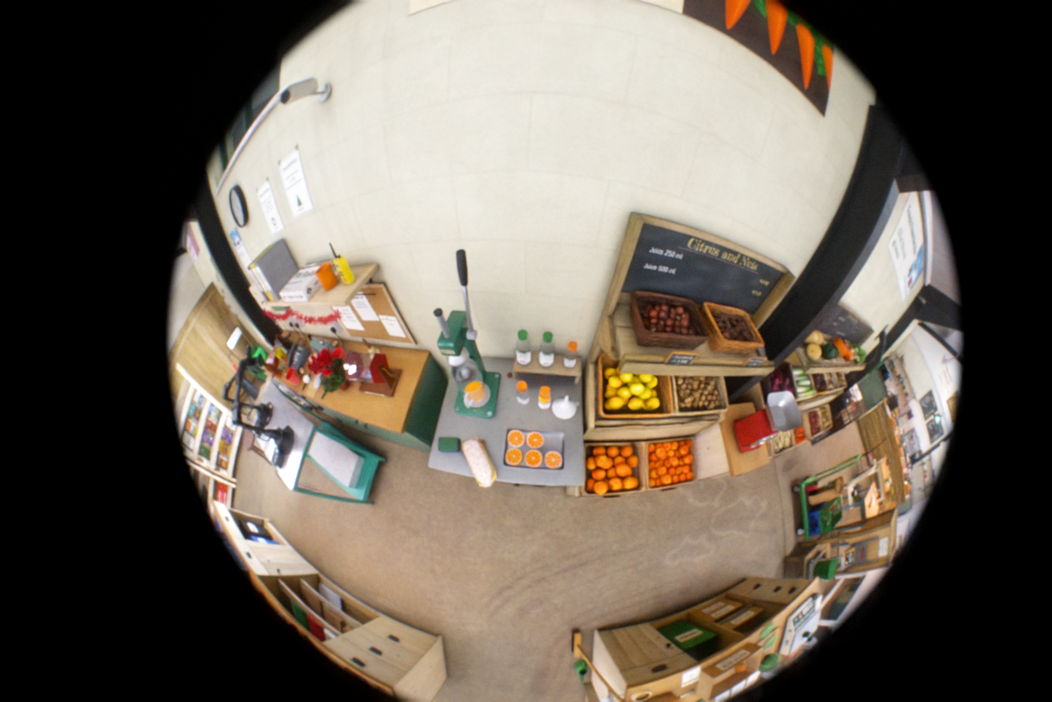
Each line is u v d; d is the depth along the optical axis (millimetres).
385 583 607
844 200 279
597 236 642
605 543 1205
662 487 1029
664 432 1105
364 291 758
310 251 544
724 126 314
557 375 1134
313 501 784
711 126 327
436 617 544
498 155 444
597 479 1078
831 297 465
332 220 476
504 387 1056
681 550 1121
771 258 613
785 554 779
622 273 663
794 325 719
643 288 769
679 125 350
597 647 479
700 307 830
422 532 1052
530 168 480
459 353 684
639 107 331
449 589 776
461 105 315
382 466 1307
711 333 720
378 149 347
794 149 269
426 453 1492
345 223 506
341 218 484
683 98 285
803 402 1126
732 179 433
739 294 752
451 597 728
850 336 915
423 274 738
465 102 311
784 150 290
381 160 378
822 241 466
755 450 895
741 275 679
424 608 573
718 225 563
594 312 899
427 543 1002
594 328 974
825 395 1135
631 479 1037
